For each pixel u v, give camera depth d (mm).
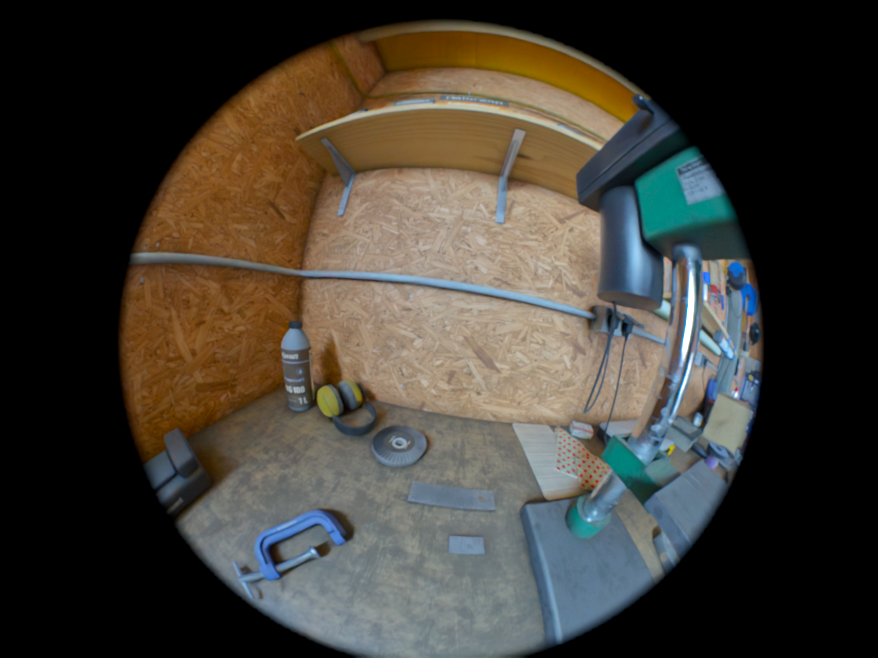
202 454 120
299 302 514
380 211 439
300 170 311
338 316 511
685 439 236
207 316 197
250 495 131
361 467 289
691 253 60
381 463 311
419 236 448
